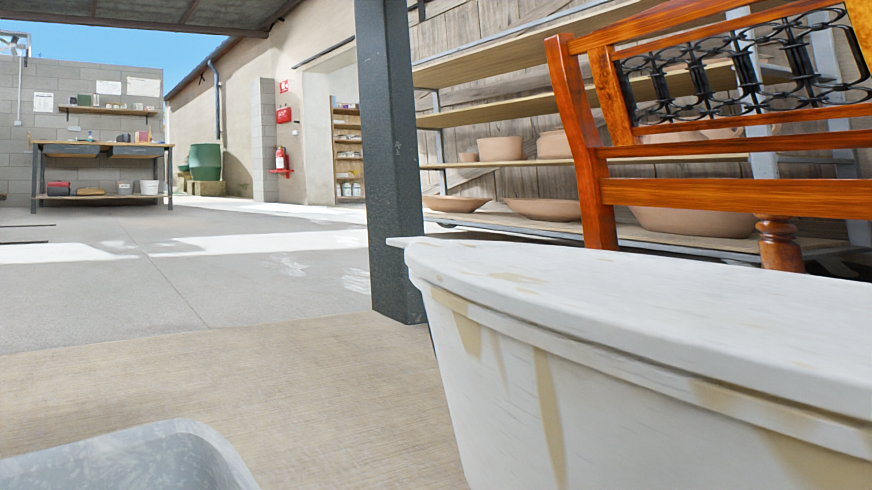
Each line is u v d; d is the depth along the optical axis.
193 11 3.431
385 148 0.338
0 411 0.197
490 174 1.721
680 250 0.849
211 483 0.125
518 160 1.255
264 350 0.267
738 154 0.777
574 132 0.748
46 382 0.224
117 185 2.830
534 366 0.106
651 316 0.095
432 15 2.006
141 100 3.298
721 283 0.125
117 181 2.824
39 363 0.247
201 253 1.172
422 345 0.275
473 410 0.132
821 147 0.482
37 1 3.095
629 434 0.088
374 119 0.351
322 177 3.216
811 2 0.477
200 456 0.130
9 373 0.234
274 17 3.511
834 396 0.063
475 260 0.159
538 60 1.386
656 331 0.082
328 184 3.226
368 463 0.162
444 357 0.148
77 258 1.095
